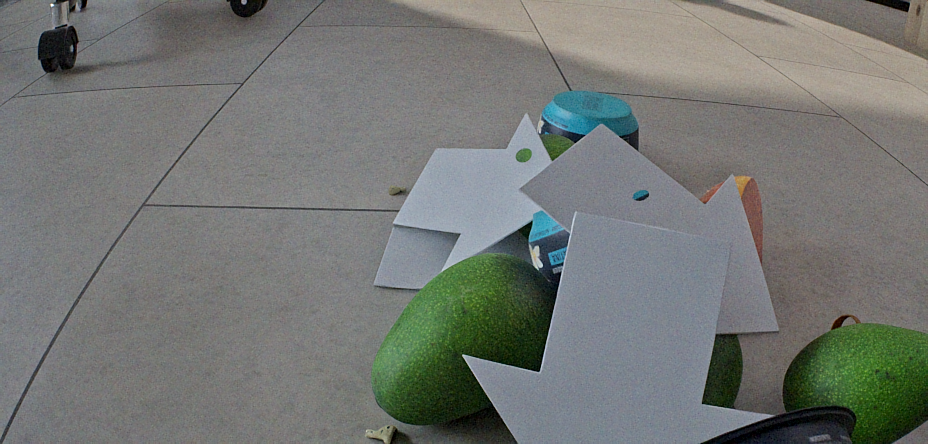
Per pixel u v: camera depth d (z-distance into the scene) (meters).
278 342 0.322
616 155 0.322
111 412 0.250
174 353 0.297
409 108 0.645
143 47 0.811
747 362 0.351
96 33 0.900
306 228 0.425
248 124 0.574
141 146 0.511
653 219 0.303
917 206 0.582
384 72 0.745
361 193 0.477
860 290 0.430
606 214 0.298
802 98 0.868
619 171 0.316
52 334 0.283
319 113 0.612
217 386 0.284
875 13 2.357
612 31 1.075
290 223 0.428
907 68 1.299
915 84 1.148
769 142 0.679
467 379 0.266
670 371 0.251
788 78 0.963
